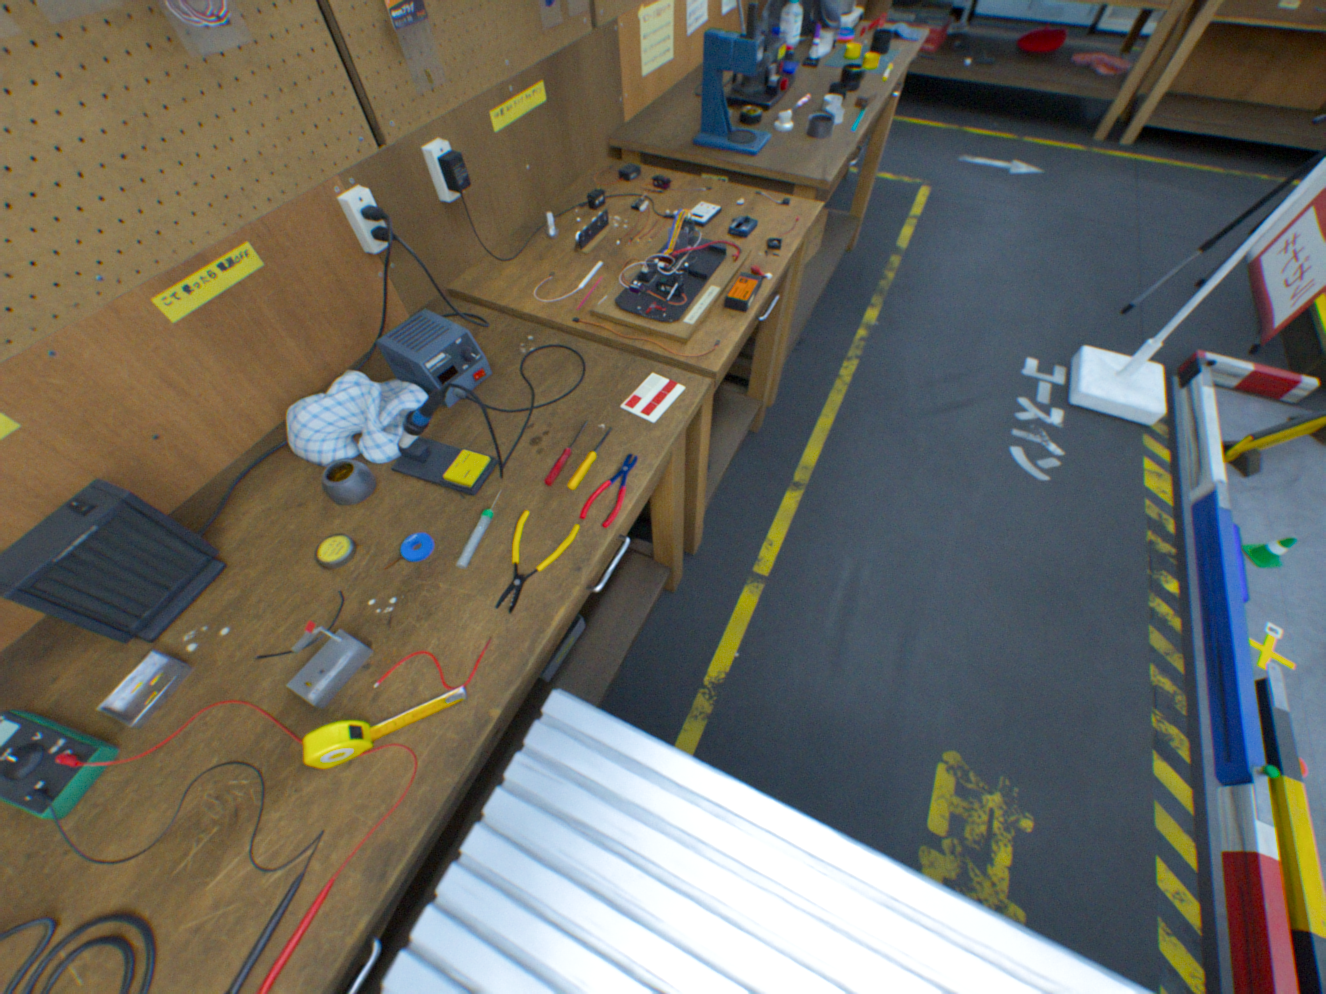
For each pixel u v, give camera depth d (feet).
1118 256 8.066
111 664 2.104
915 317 7.279
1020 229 8.544
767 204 4.130
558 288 3.525
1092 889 3.648
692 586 4.998
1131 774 4.048
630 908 1.381
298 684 1.991
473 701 2.004
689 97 5.058
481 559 2.355
